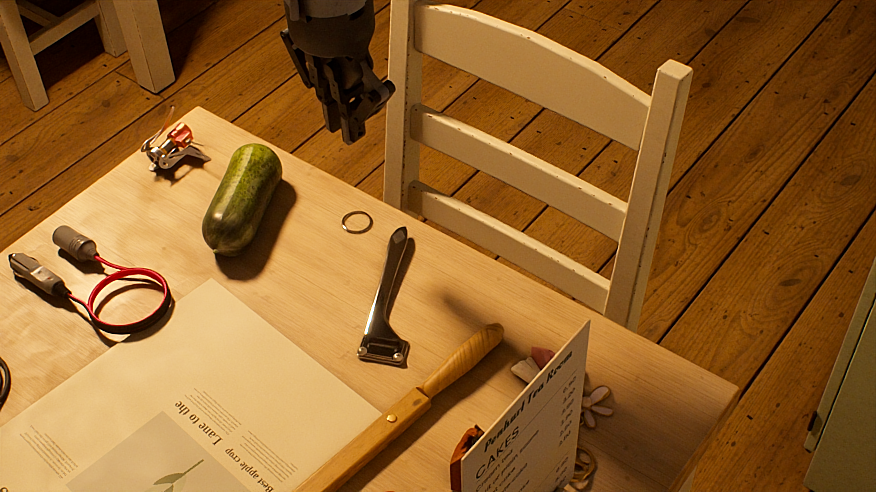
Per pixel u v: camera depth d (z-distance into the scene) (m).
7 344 1.084
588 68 1.167
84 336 1.088
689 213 2.226
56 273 1.145
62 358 1.070
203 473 0.971
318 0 0.904
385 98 0.981
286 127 2.432
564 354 0.789
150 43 2.427
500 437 0.761
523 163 1.297
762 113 2.424
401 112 1.365
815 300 2.069
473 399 1.026
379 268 1.138
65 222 1.194
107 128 2.446
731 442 1.867
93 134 2.434
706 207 2.236
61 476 0.975
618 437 0.995
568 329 1.079
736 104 2.447
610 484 0.963
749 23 2.642
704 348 1.999
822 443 1.713
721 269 2.125
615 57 2.568
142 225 1.188
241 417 1.010
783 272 2.115
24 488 0.968
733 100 2.456
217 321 1.087
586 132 2.396
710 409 1.012
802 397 1.923
